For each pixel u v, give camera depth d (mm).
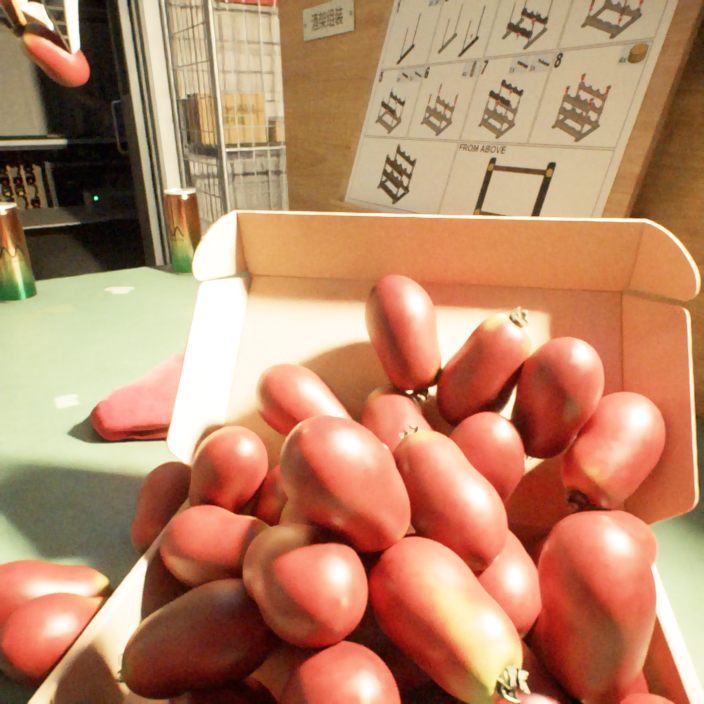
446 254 368
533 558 313
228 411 383
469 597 215
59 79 601
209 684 243
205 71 2604
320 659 204
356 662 200
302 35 1040
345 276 392
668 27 474
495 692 201
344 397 372
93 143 4718
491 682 198
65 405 592
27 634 266
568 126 542
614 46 511
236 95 2456
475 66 650
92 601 299
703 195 513
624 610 203
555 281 364
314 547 216
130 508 437
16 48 5181
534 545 324
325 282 395
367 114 817
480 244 360
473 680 198
